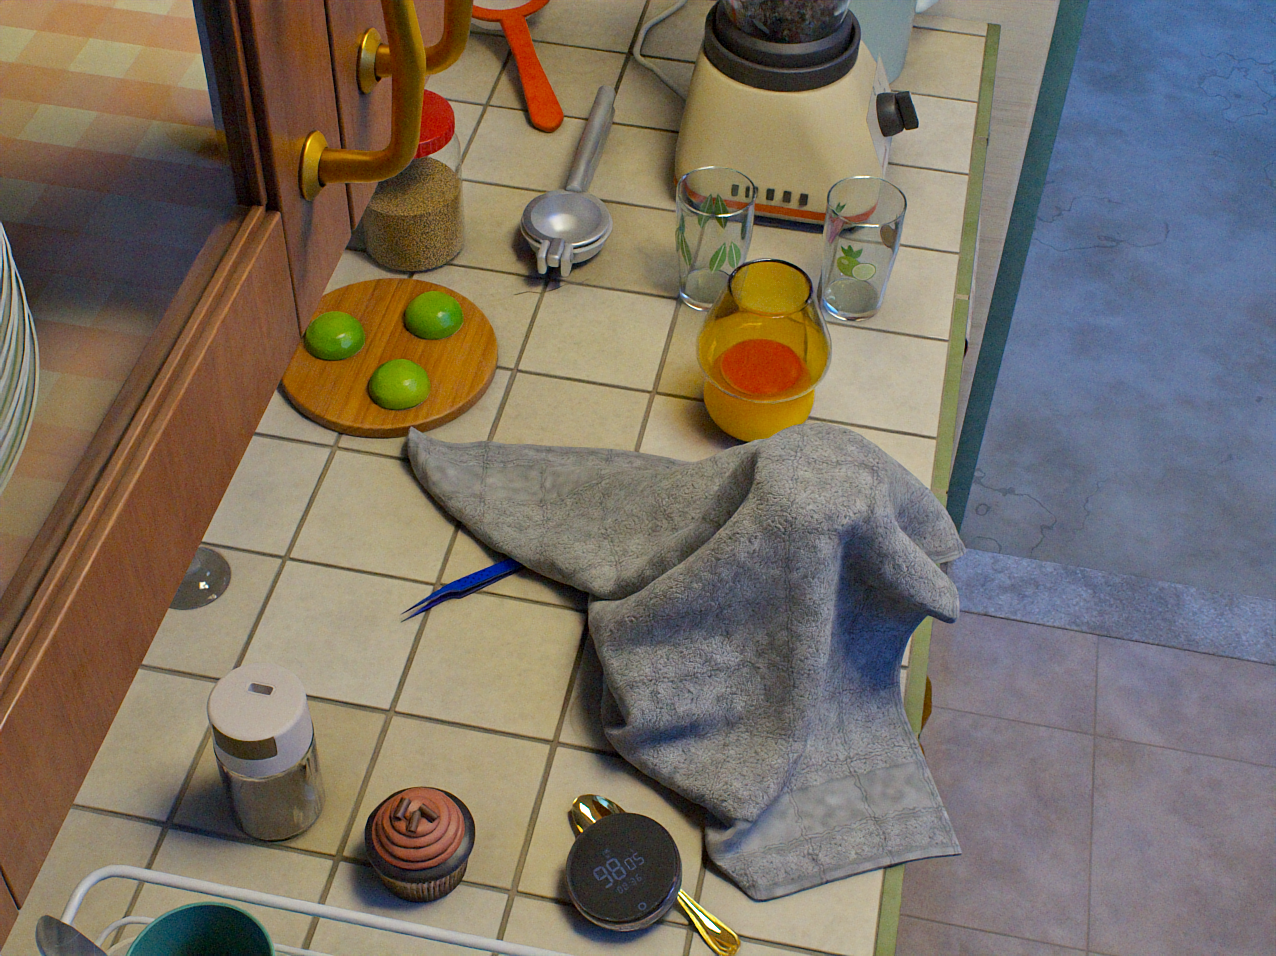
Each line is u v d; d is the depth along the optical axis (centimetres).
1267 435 261.7
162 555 52.8
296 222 59.7
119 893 106.8
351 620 121.3
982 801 217.6
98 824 110.0
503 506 126.4
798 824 110.8
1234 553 246.0
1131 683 230.4
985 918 206.8
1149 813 217.1
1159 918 207.4
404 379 132.9
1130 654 233.6
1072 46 185.0
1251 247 291.1
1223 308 280.7
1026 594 239.6
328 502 128.5
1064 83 188.4
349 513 127.9
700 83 145.9
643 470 130.1
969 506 250.7
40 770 46.8
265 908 106.4
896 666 116.7
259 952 92.4
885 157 149.9
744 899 107.6
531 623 121.5
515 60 162.3
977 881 210.1
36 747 46.3
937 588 107.9
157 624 53.3
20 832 46.2
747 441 131.9
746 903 107.4
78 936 86.3
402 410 133.3
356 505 128.4
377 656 119.2
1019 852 212.9
